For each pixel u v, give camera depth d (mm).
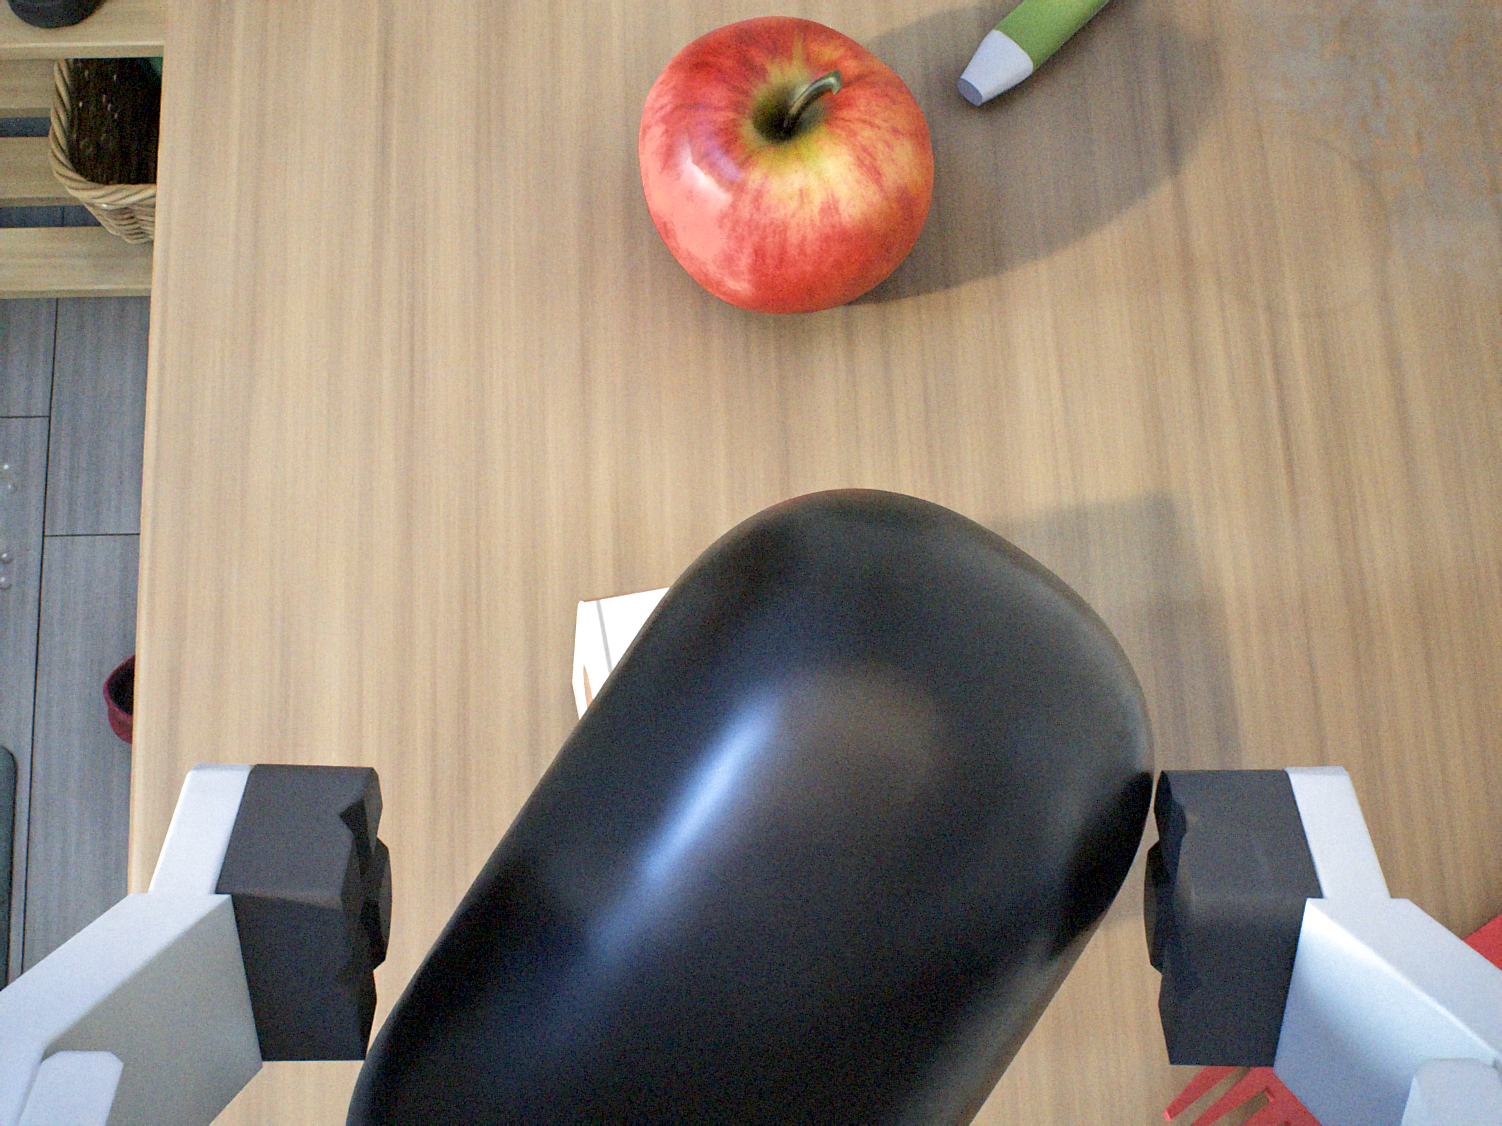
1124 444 524
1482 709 509
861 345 528
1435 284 543
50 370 1384
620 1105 159
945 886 160
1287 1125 468
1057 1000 482
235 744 488
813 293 496
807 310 508
